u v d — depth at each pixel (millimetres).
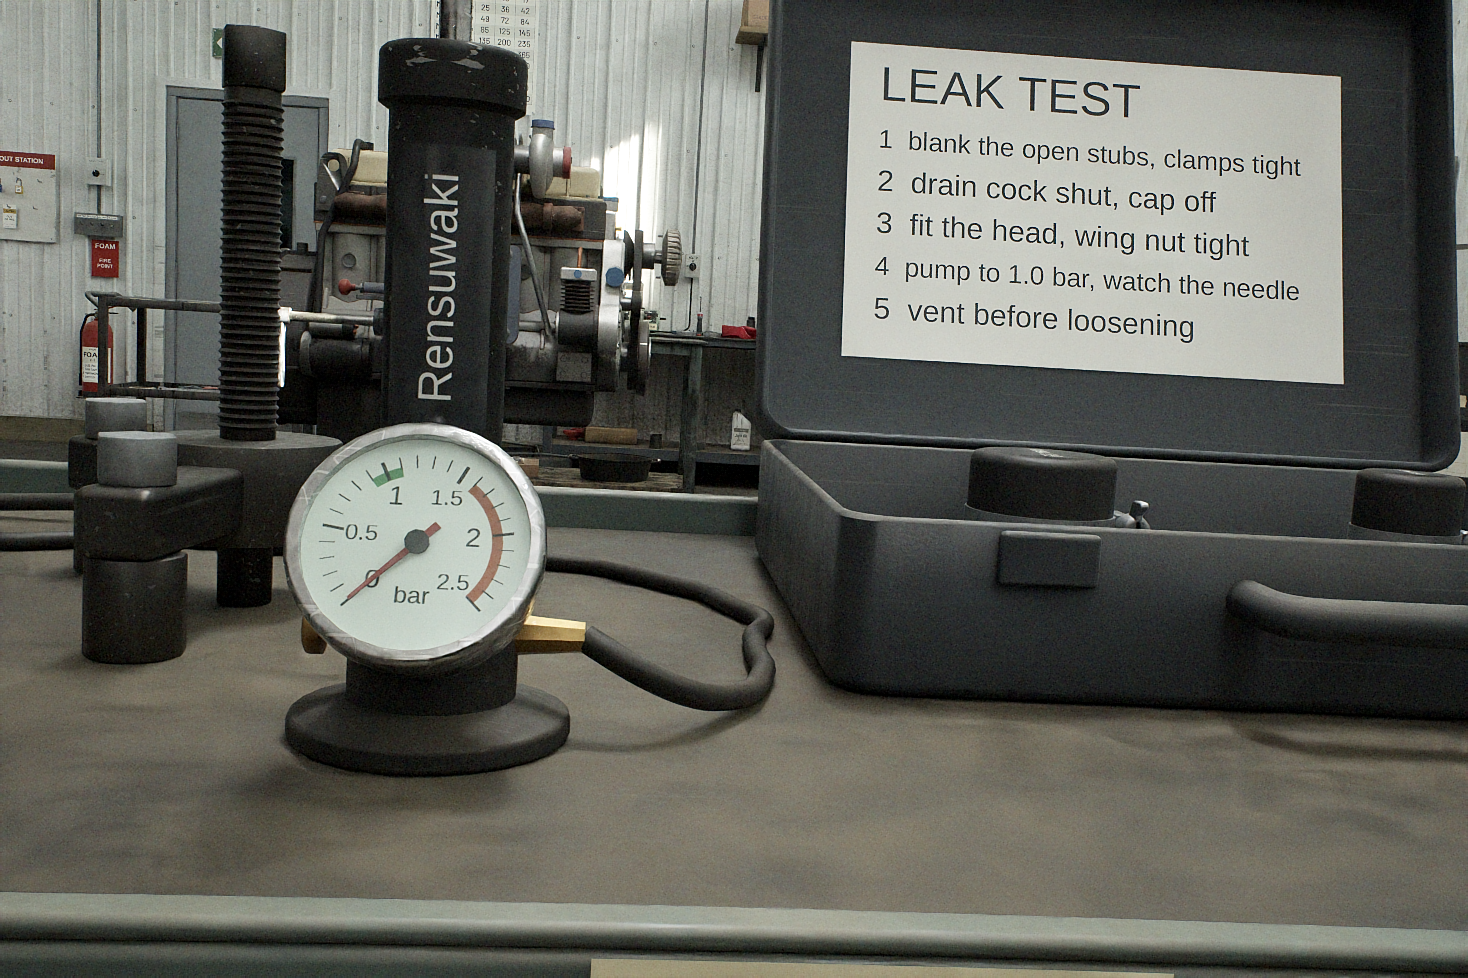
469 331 377
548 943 280
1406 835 369
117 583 455
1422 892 330
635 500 810
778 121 785
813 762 398
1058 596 471
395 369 378
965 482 766
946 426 806
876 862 326
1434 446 813
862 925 288
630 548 747
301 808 339
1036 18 842
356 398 4027
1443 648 483
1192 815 374
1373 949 294
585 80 8282
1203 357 824
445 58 363
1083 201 830
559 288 4082
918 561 466
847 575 471
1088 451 776
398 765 365
